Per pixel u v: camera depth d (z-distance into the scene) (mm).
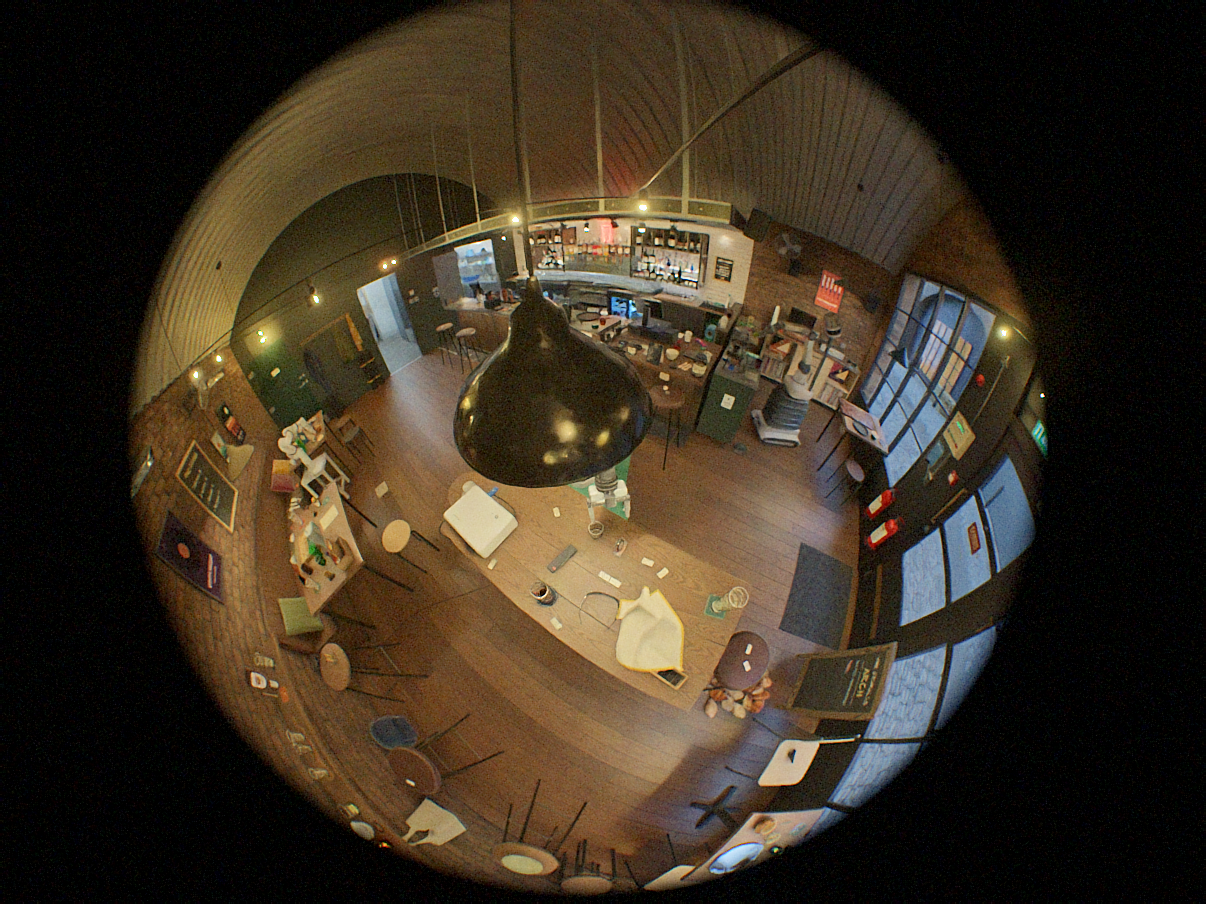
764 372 3634
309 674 539
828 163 821
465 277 6642
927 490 824
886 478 1507
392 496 2394
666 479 2477
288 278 1755
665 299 3843
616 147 2141
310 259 1952
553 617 852
